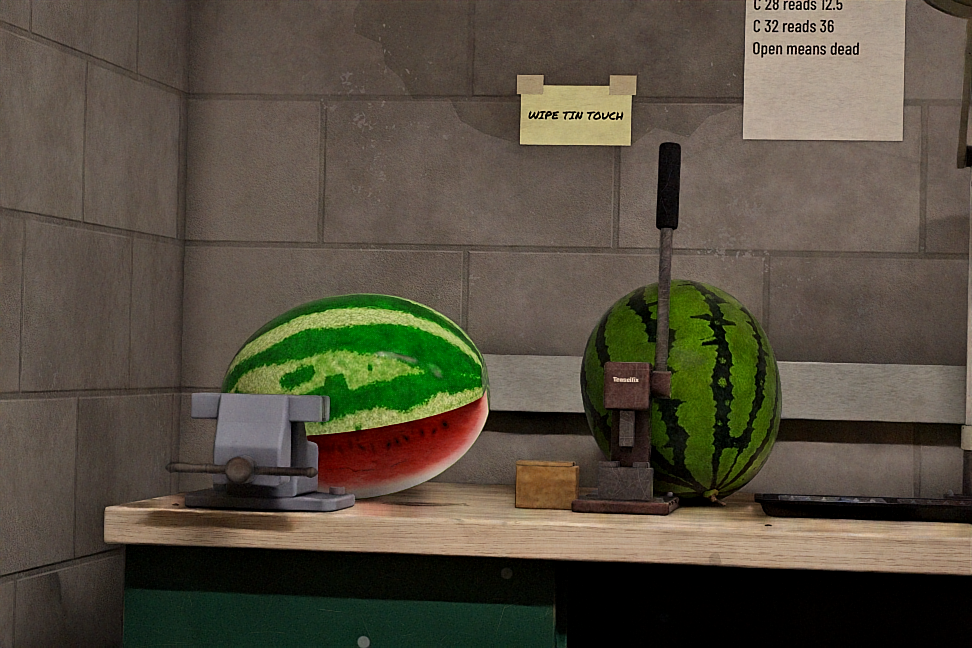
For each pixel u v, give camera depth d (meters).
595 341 2.995
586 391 2.997
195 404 2.693
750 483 3.315
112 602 3.156
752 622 3.303
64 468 2.960
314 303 2.877
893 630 3.273
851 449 3.294
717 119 3.330
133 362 3.222
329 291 3.412
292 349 2.820
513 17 3.377
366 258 3.404
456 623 2.666
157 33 3.296
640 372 2.818
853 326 3.297
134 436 3.234
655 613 3.324
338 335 2.812
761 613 3.301
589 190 3.356
